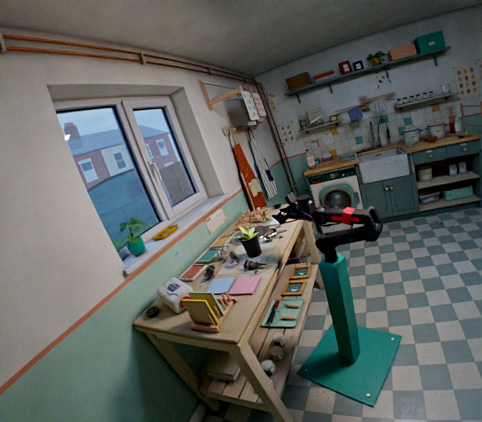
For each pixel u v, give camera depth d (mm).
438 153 2174
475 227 1948
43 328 673
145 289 1151
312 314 1875
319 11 1548
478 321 1136
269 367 1135
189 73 1795
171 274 1336
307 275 1899
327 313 1820
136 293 1096
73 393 692
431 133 2350
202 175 2000
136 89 1358
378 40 2334
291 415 1116
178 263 1404
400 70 2396
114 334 931
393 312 1542
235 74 2558
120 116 1352
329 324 1700
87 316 842
